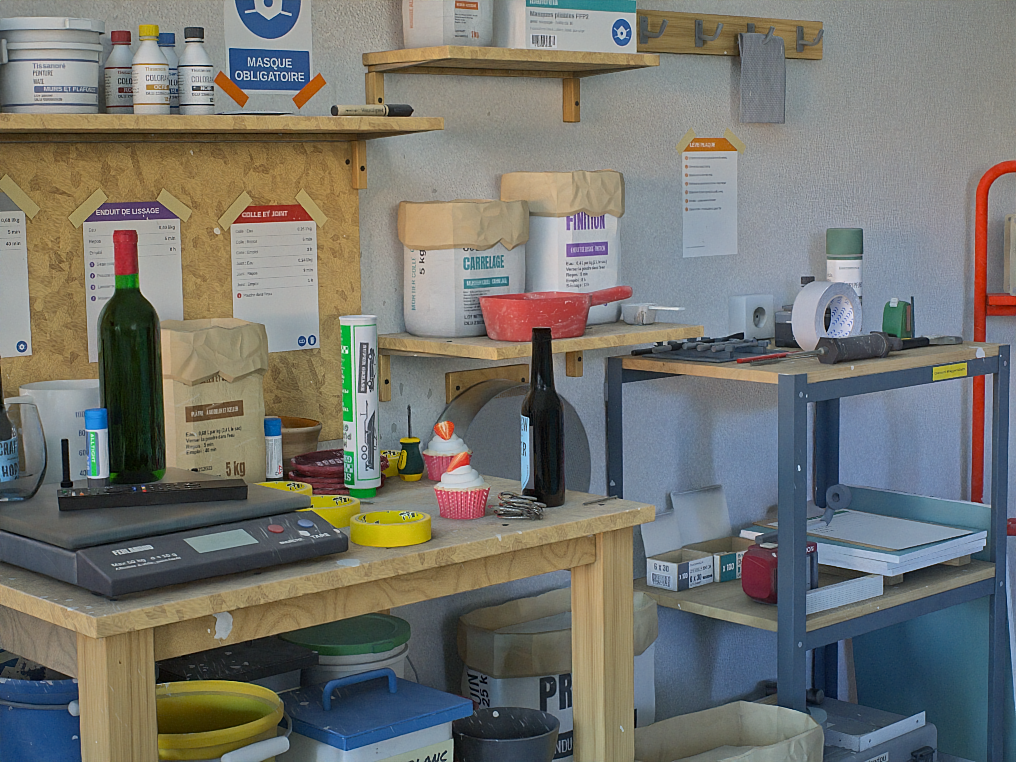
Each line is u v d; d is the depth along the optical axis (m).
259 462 2.384
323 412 2.644
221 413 2.333
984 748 3.349
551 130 2.929
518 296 2.662
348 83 2.645
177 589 1.856
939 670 3.381
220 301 2.508
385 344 2.675
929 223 3.663
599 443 3.060
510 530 2.130
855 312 3.019
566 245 2.752
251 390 2.366
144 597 1.823
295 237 2.585
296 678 2.372
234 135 2.487
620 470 3.037
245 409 2.360
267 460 2.431
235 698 2.111
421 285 2.646
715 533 3.204
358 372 2.322
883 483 3.624
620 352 3.078
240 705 2.108
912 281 3.639
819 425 3.440
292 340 2.595
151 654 1.814
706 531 3.191
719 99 3.201
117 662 1.788
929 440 3.722
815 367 2.829
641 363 2.983
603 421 3.063
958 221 3.733
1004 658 3.208
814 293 2.972
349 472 2.343
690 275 3.184
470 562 2.111
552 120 2.929
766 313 3.271
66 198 2.336
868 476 3.588
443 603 2.848
